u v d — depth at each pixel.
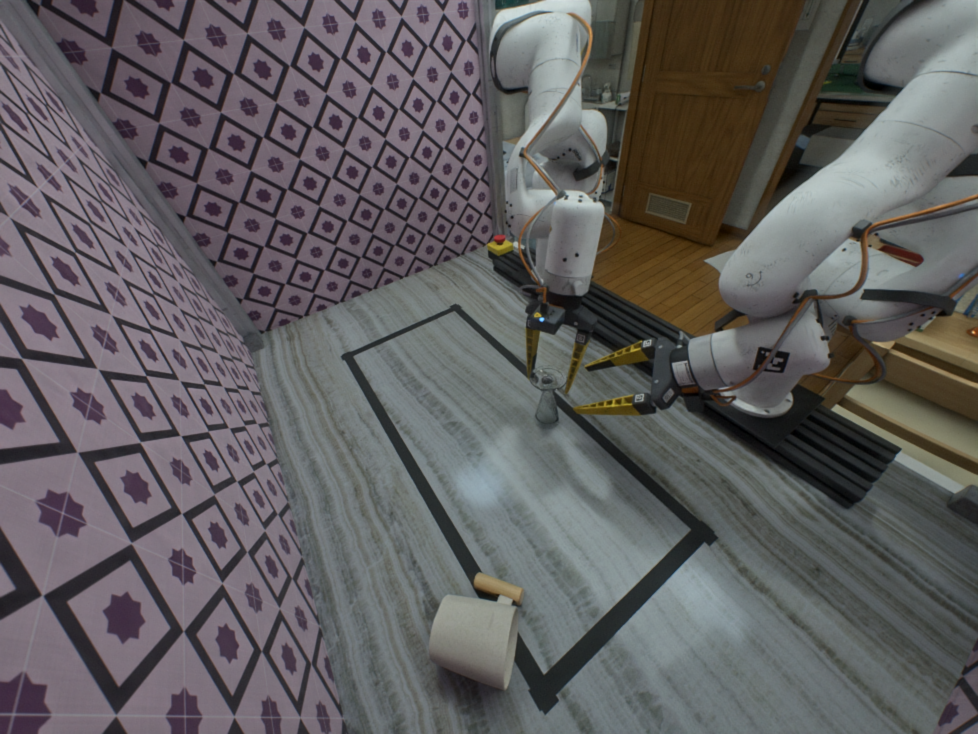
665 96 2.455
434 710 0.451
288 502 0.669
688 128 2.438
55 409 0.275
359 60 0.849
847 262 0.471
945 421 1.023
